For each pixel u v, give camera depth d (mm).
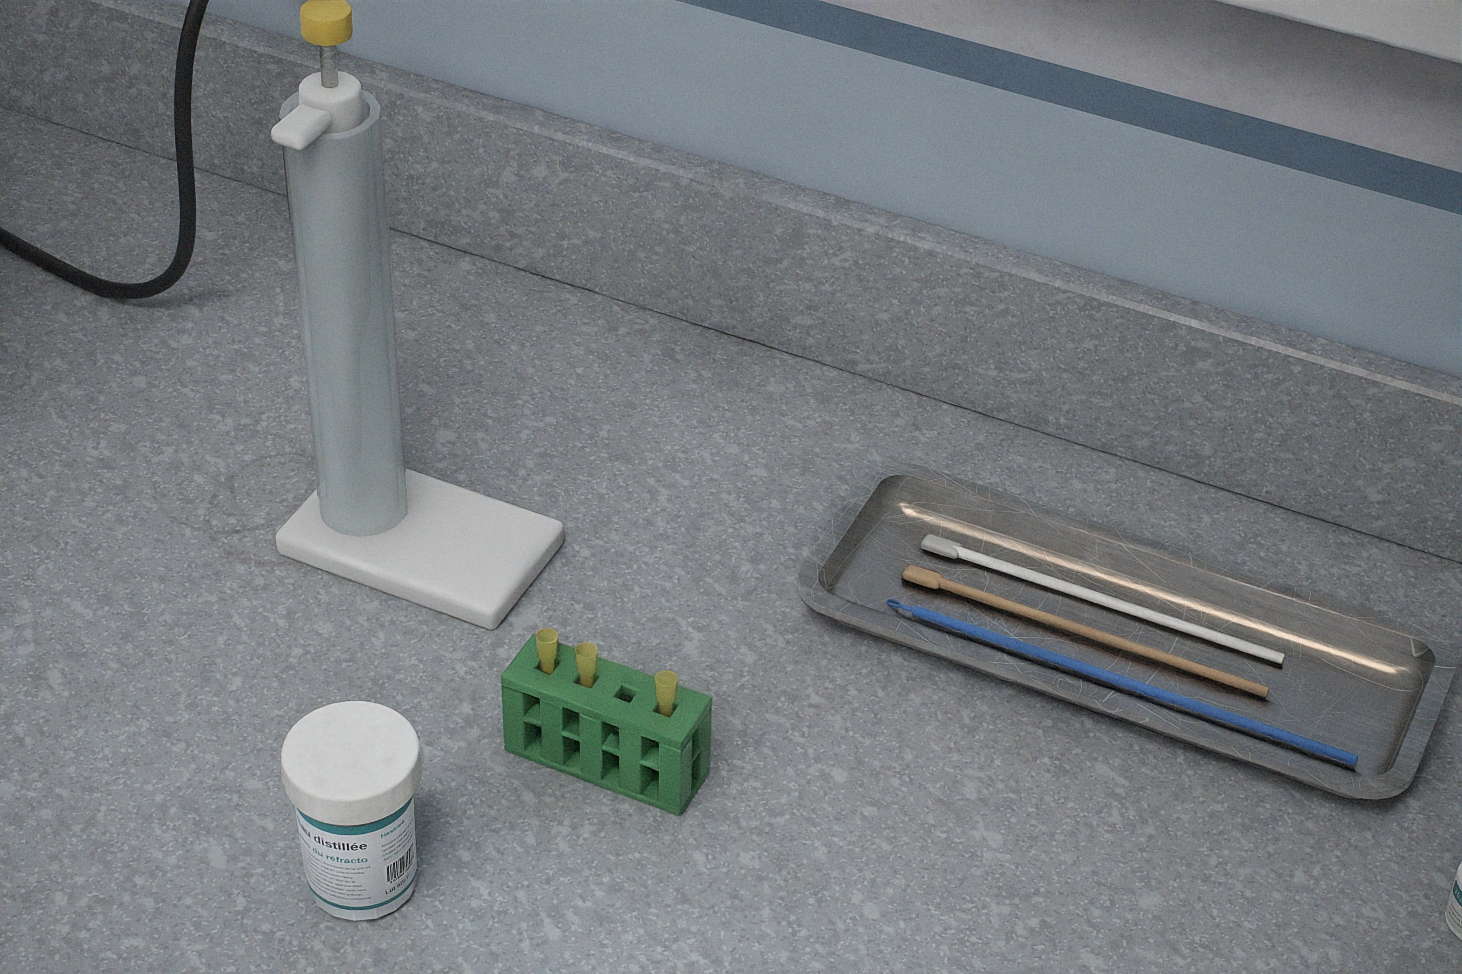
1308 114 1035
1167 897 971
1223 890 974
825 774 1011
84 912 953
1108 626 1070
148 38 1255
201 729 1021
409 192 1240
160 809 990
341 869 933
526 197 1211
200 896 960
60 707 1027
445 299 1223
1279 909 968
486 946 946
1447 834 997
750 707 1036
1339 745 1025
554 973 938
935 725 1032
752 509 1121
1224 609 1074
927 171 1129
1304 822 999
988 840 989
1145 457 1144
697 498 1126
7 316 1206
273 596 1076
